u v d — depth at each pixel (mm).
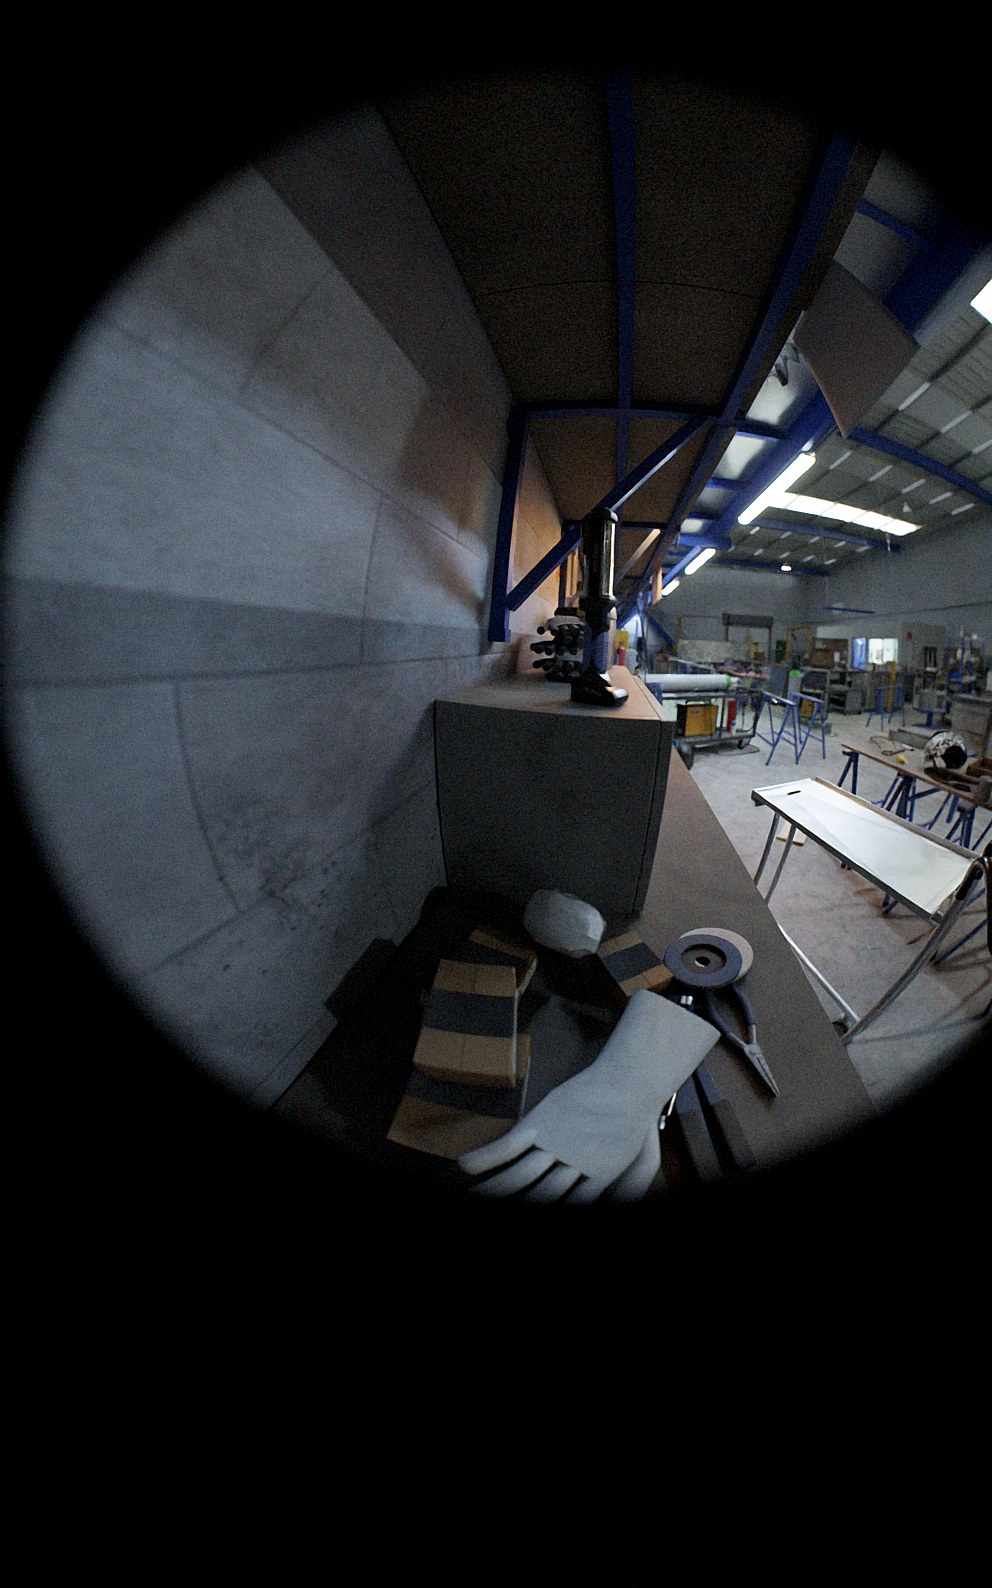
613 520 537
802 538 11589
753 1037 117
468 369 428
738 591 18125
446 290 287
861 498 7119
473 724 440
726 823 2035
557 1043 152
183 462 81
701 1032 131
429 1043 89
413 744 392
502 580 676
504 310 394
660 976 230
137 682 67
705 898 418
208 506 110
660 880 486
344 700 267
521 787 428
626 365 513
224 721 132
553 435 847
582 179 129
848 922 755
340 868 217
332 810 229
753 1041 111
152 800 60
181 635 102
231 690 141
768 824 1920
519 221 202
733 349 437
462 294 329
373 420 257
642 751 411
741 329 379
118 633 55
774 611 17779
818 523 9788
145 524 66
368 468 271
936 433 3162
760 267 228
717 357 471
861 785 2192
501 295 356
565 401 682
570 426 798
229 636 141
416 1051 77
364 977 179
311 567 219
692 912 386
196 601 112
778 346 390
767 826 1894
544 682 734
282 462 165
